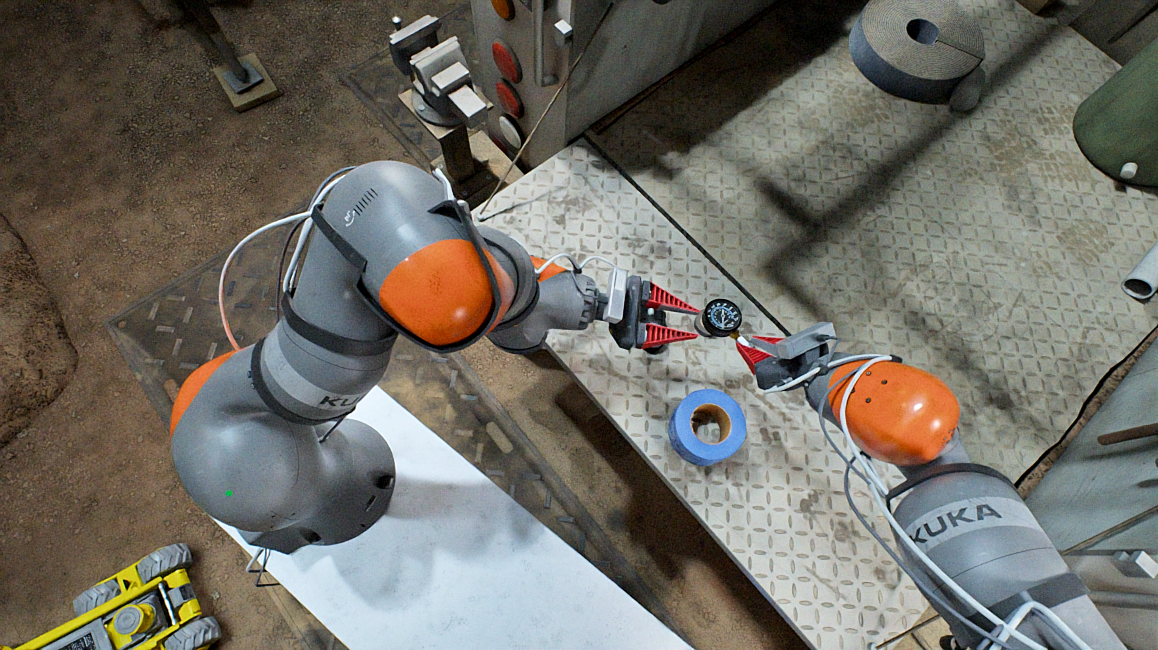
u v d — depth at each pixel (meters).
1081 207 1.510
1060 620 0.522
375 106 2.551
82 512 1.915
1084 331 1.382
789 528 1.187
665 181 1.474
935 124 1.584
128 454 1.987
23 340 1.996
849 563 1.169
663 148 1.510
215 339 2.141
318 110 2.535
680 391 1.279
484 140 1.842
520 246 0.853
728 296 1.367
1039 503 1.176
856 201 1.481
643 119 1.540
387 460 1.164
